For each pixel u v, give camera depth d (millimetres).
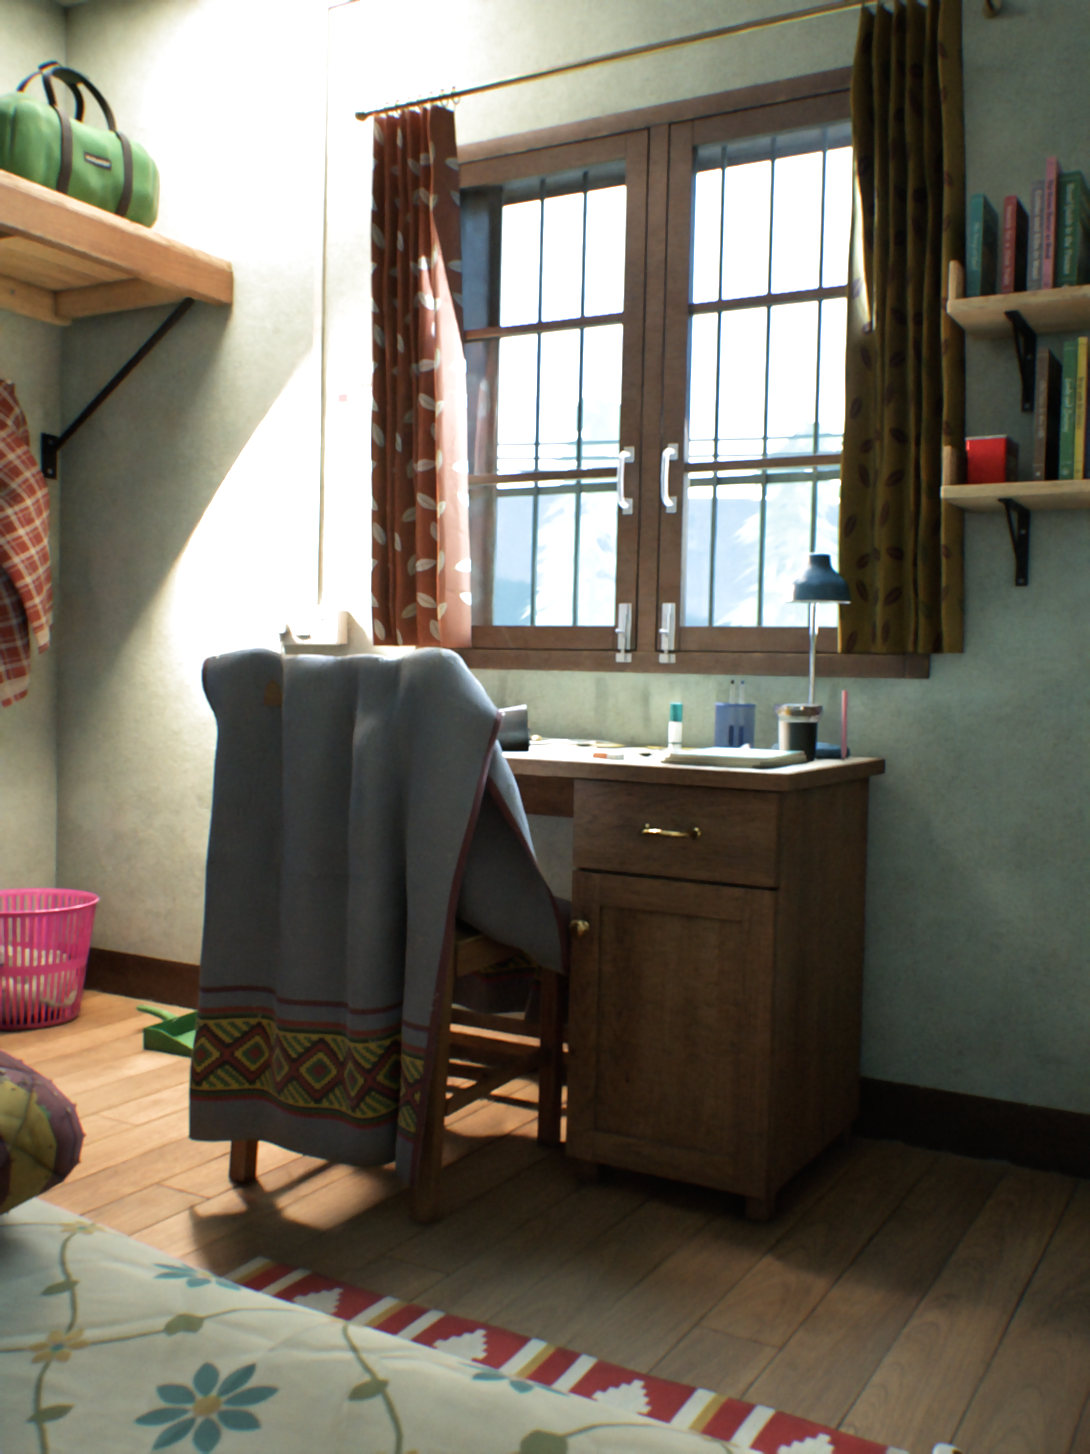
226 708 2300
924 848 2621
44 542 3496
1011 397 2525
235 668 2309
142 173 3245
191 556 3537
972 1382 1753
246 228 3425
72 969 3386
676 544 2854
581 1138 2384
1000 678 2545
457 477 3033
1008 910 2546
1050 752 2504
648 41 2872
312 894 2245
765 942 2210
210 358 3492
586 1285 2008
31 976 3308
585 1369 1749
